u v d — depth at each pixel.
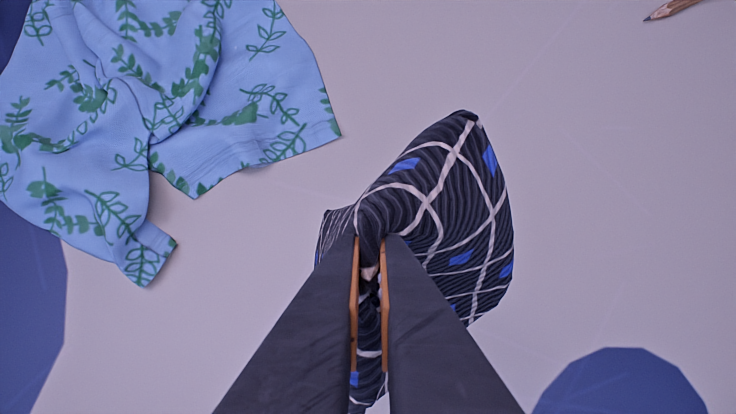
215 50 0.491
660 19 0.522
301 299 0.117
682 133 0.495
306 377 0.090
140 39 0.506
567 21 0.522
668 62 0.511
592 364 0.447
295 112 0.498
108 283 0.464
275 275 0.465
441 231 0.174
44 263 0.468
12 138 0.457
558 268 0.466
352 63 0.512
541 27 0.520
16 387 0.444
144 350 0.450
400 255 0.141
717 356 0.448
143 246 0.465
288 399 0.084
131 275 0.450
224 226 0.475
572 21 0.522
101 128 0.461
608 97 0.503
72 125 0.489
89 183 0.442
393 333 0.105
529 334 0.453
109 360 0.449
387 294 0.121
